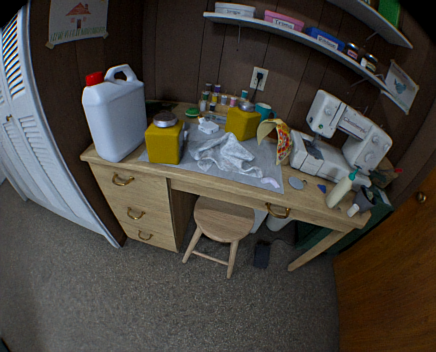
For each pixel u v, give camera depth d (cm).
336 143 79.7
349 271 93.1
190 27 49.3
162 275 99.0
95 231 104.9
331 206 47.7
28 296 62.6
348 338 68.5
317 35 34.2
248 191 47.9
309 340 79.4
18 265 71.8
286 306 94.5
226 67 64.6
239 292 98.6
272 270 109.5
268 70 61.2
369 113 57.2
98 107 31.9
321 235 97.4
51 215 106.9
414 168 52.1
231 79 69.3
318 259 117.6
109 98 32.3
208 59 62.5
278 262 113.5
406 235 50.1
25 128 37.7
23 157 55.2
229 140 50.1
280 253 118.0
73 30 19.5
